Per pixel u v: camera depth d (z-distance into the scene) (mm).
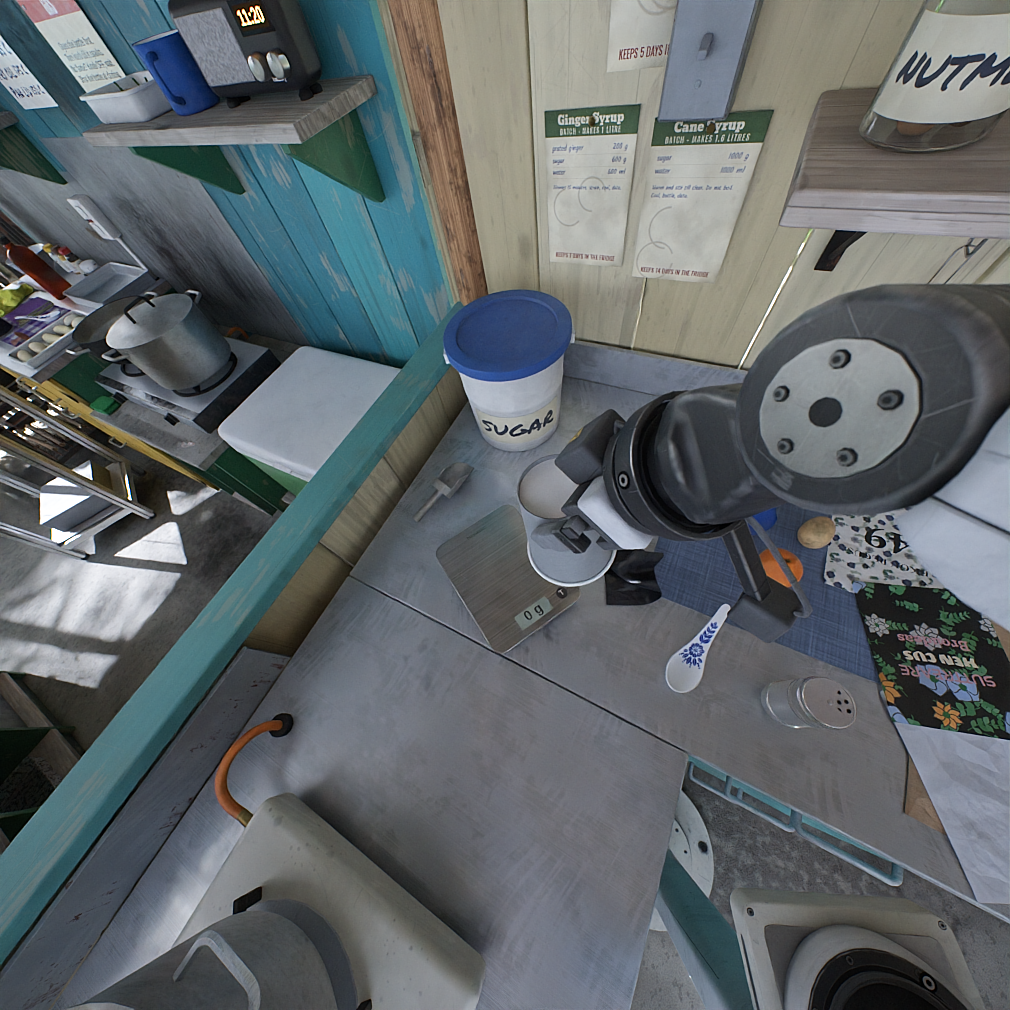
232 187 893
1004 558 65
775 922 310
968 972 283
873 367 80
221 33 536
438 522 697
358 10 542
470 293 773
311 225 915
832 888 991
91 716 1540
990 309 68
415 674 568
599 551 319
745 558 175
